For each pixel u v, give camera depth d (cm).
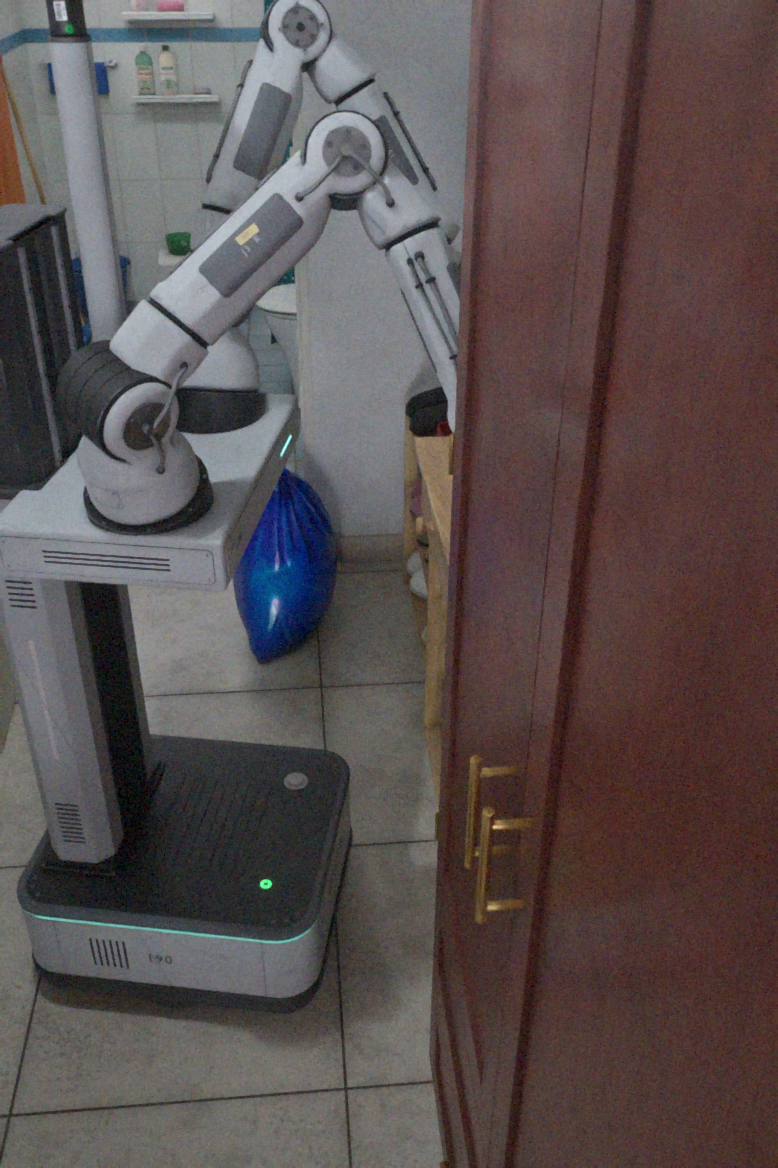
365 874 226.9
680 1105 56.0
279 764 217.1
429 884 224.7
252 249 127.1
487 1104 118.2
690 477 50.5
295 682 283.1
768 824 43.6
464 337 110.2
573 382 67.9
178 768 216.0
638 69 54.7
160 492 137.1
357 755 258.8
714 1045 50.7
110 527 140.8
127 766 196.9
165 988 192.3
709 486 48.2
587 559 69.5
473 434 112.2
